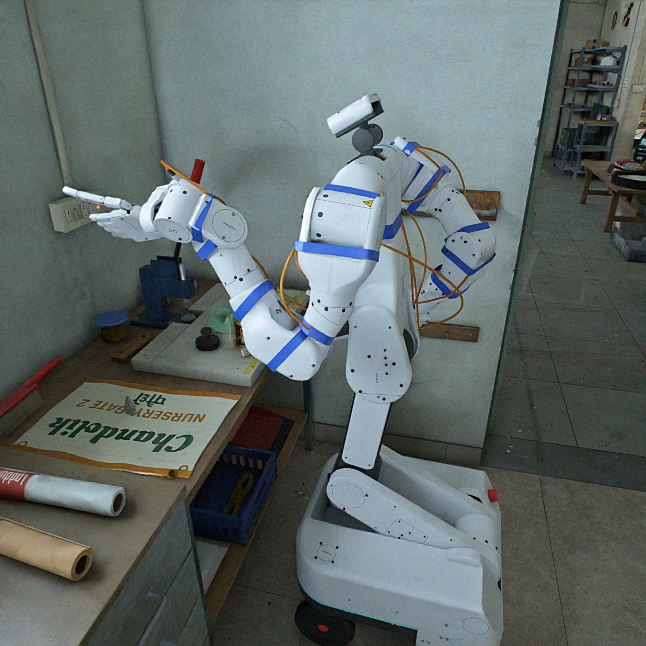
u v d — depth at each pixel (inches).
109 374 57.62
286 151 71.82
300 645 60.10
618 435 94.18
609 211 205.91
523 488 82.54
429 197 49.15
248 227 78.51
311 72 66.38
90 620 28.61
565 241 198.84
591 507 78.78
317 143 70.26
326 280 35.86
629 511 77.95
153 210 38.71
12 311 52.40
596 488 82.35
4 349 51.91
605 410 101.10
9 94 49.04
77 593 30.11
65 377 57.07
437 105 64.40
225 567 60.16
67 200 56.38
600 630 61.30
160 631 37.05
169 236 37.96
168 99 72.71
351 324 45.70
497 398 91.76
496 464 87.61
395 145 49.19
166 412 51.12
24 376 54.90
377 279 45.25
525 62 59.94
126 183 68.74
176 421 49.88
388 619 53.17
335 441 92.61
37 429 48.61
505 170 65.77
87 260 62.83
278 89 68.36
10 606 29.31
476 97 62.89
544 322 136.03
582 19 344.54
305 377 37.80
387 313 44.25
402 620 52.60
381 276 45.02
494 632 49.94
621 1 304.01
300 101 68.35
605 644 59.75
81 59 57.89
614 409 101.36
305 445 90.65
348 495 55.74
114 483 38.22
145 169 72.65
